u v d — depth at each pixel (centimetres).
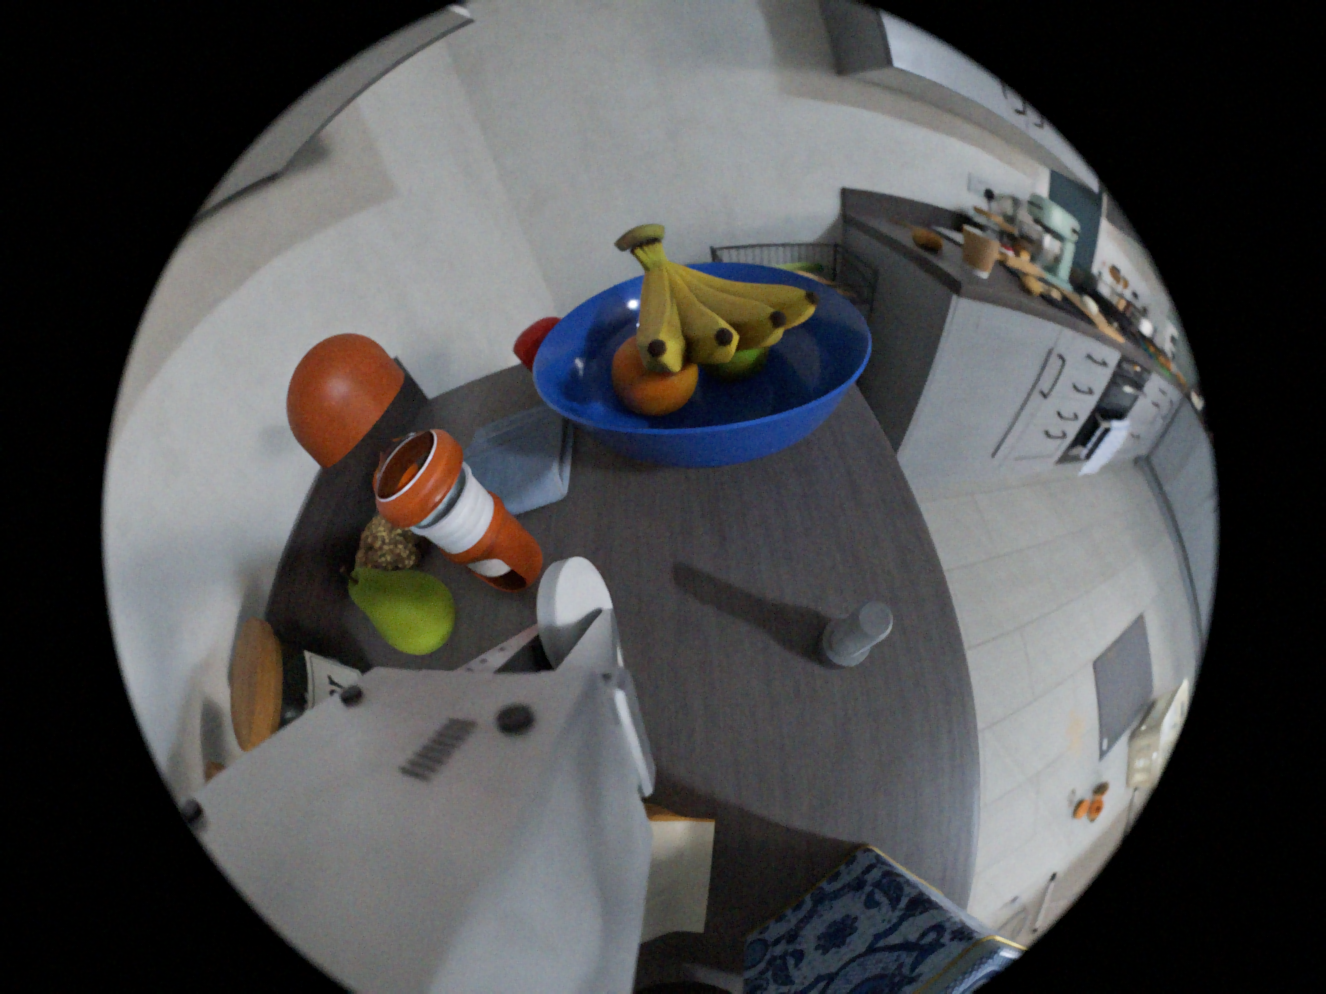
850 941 5.2
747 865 13.2
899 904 5.5
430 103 22.3
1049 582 80.8
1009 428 77.0
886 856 10.9
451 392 45.5
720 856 13.8
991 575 92.4
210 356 9.3
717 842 14.4
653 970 9.0
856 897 7.9
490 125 43.7
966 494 110.7
